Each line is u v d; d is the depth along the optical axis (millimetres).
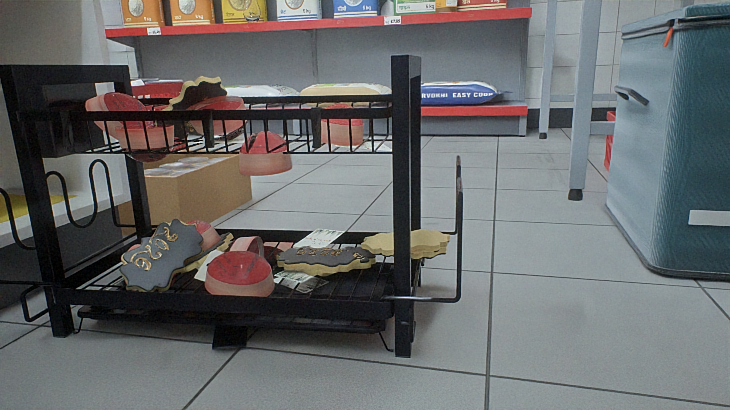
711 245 789
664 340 641
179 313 666
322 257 734
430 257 691
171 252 711
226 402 544
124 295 638
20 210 862
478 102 2379
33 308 778
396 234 577
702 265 800
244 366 608
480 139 2340
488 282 819
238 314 692
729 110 740
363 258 747
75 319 739
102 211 962
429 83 2447
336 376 583
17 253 799
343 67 2817
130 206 1087
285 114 546
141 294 633
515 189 1408
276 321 637
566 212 1183
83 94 741
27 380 597
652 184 840
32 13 920
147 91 1300
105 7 3105
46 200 652
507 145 2150
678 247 801
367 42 2751
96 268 741
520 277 835
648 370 581
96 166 970
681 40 746
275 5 2823
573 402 529
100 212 958
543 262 894
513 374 578
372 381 571
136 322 723
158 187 1060
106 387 578
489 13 2277
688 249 798
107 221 976
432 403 532
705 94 742
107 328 710
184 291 769
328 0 2746
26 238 813
